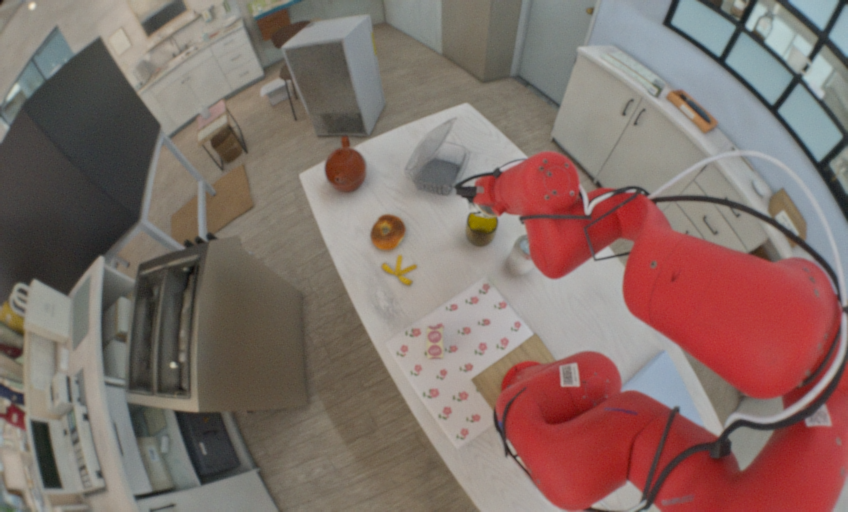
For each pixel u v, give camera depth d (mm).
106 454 323
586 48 1284
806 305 68
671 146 1151
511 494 491
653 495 138
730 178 894
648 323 188
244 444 1143
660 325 170
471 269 715
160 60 1705
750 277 105
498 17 1786
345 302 1520
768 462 65
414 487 1122
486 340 642
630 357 614
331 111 1832
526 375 480
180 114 2174
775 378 74
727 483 86
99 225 649
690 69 1012
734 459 109
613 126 1438
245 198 1829
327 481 1112
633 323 650
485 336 646
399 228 730
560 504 186
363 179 790
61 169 355
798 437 57
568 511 200
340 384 1336
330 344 1422
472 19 1919
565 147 1917
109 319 722
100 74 484
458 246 742
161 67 1744
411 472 1157
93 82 444
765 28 417
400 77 2445
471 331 651
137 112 870
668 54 1077
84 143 453
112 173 653
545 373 336
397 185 825
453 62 2577
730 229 1015
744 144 945
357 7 2802
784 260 112
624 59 1248
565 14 1562
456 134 919
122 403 505
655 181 1366
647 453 171
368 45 1603
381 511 1057
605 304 674
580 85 1468
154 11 1162
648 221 210
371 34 1584
